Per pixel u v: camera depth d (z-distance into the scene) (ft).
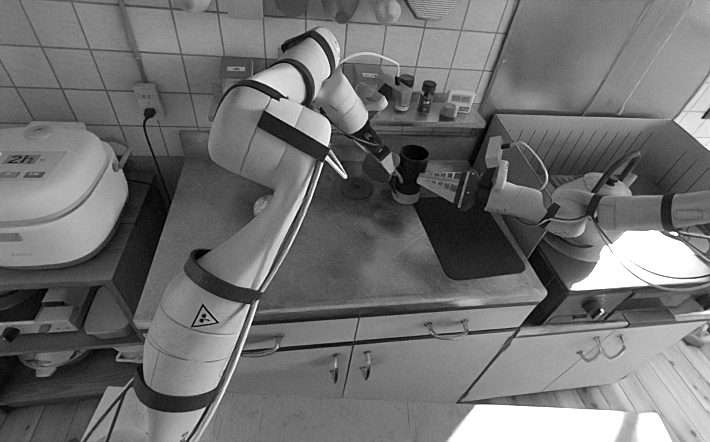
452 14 2.975
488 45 3.200
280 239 1.212
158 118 3.153
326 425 2.394
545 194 2.918
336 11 2.592
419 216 3.280
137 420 2.297
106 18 2.652
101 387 4.108
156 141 3.390
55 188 2.337
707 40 3.460
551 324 3.283
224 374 1.071
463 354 3.427
